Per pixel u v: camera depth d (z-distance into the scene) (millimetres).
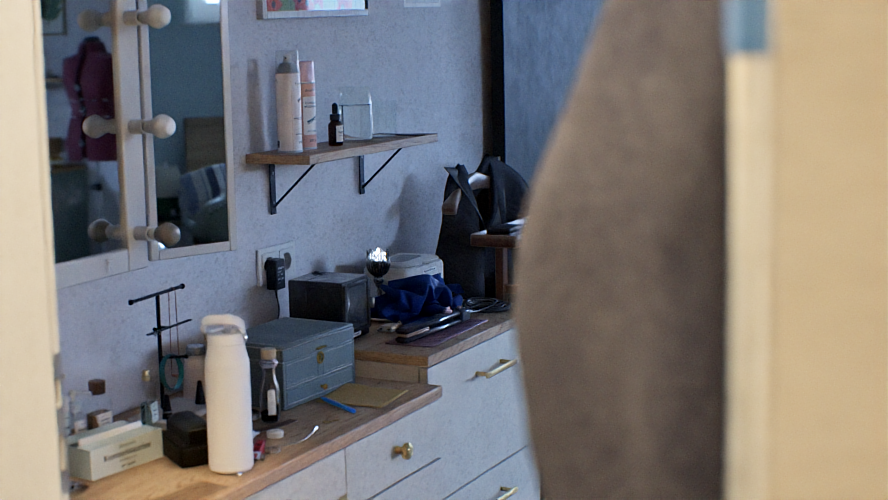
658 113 819
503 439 3331
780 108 620
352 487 2656
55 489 1707
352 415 2733
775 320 636
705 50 799
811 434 635
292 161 3064
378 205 3653
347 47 3476
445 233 3680
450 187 3688
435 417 2930
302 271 3363
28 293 1648
